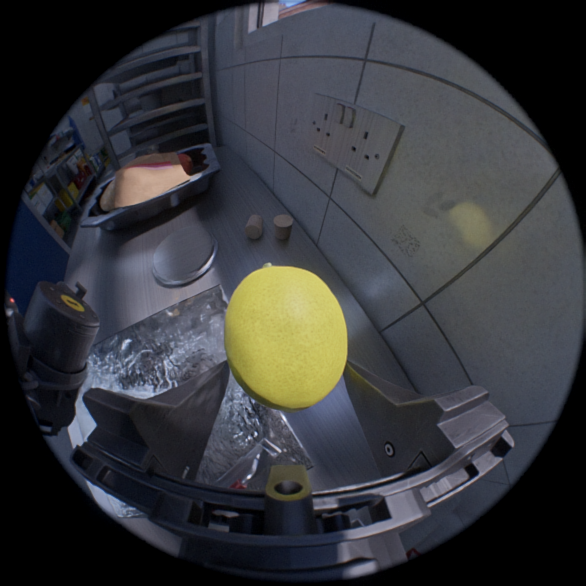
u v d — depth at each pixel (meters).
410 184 0.150
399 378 0.248
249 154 0.469
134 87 0.429
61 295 0.075
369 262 0.257
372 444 0.074
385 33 0.057
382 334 0.291
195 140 0.967
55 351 0.057
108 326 0.232
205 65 0.339
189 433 0.062
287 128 0.269
